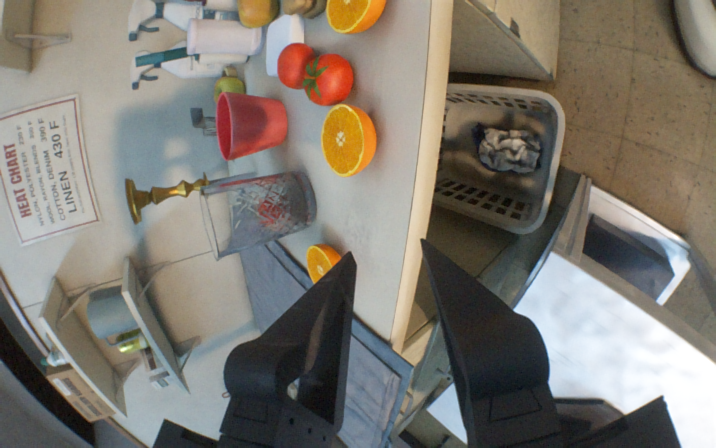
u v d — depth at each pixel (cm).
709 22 18.6
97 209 49.9
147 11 34.6
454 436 149.0
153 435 73.5
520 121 87.3
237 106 32.5
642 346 17.3
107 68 41.6
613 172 65.3
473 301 7.2
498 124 94.4
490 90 70.6
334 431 7.8
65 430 77.7
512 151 81.0
